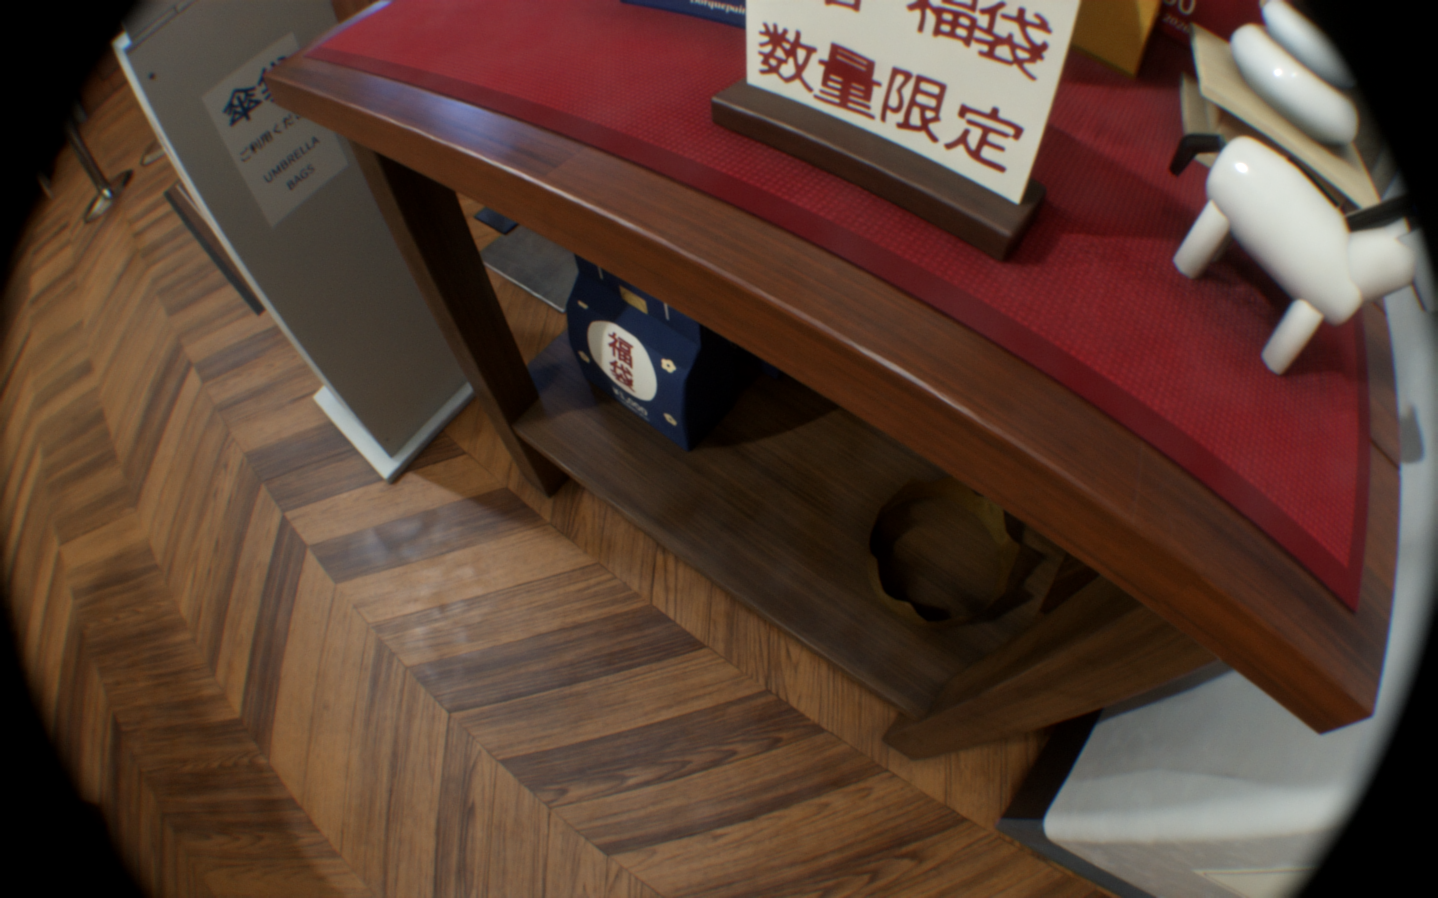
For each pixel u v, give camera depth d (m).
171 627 0.836
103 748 0.699
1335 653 0.134
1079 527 0.182
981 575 0.668
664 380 0.660
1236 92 0.218
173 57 0.358
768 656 0.832
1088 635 0.289
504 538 0.922
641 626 0.856
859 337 0.198
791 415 0.772
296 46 0.475
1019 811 0.615
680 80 0.274
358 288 0.748
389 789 0.736
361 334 0.793
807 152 0.232
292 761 0.744
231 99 0.449
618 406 0.786
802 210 0.224
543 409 0.788
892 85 0.204
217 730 0.754
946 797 0.724
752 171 0.236
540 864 0.695
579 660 0.834
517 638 0.849
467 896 0.666
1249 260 0.218
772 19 0.212
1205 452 0.172
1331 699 0.134
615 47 0.296
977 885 0.657
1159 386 0.184
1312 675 0.137
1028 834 0.575
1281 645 0.143
